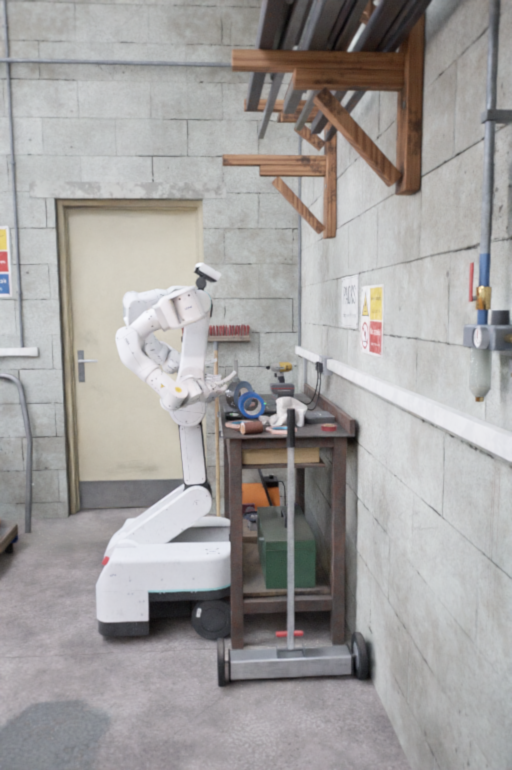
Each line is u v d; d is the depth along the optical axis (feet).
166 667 7.976
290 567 7.469
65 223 13.381
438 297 5.278
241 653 7.724
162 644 8.524
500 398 4.179
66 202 13.167
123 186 12.935
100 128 12.779
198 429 8.853
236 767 6.231
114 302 13.765
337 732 6.734
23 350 13.112
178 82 12.772
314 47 5.467
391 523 6.752
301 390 13.237
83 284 13.671
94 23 12.526
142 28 12.602
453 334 4.966
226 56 12.777
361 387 8.005
